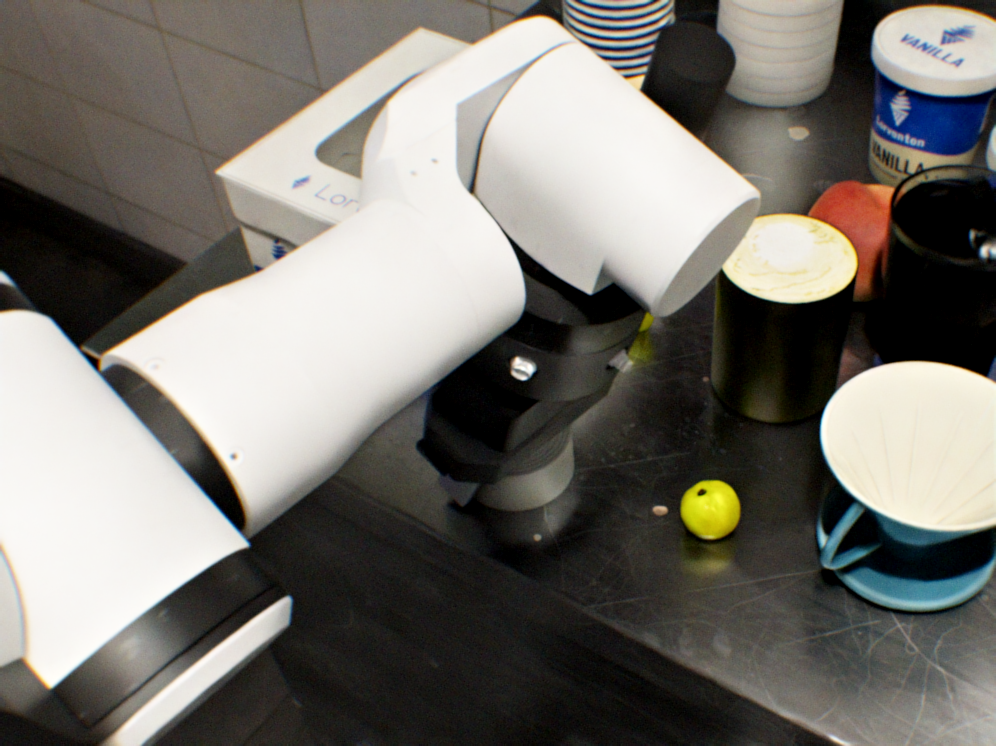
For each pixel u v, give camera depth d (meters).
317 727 1.147
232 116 1.677
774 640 0.616
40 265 2.195
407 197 0.399
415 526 0.670
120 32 1.687
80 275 2.175
